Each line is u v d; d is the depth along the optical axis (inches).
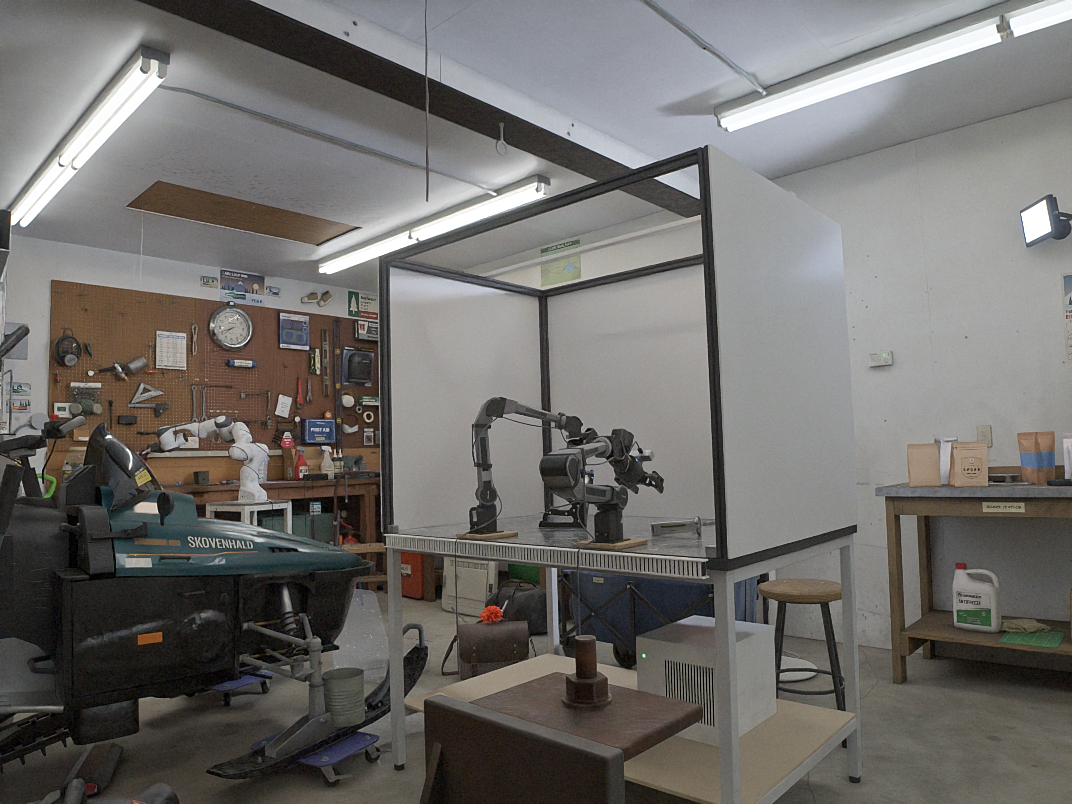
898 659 128.22
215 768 88.58
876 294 155.09
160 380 217.26
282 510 244.17
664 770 76.66
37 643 91.35
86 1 95.77
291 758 93.47
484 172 163.59
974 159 142.29
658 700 14.60
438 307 112.82
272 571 106.20
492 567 195.09
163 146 142.88
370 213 188.25
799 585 110.53
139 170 153.98
